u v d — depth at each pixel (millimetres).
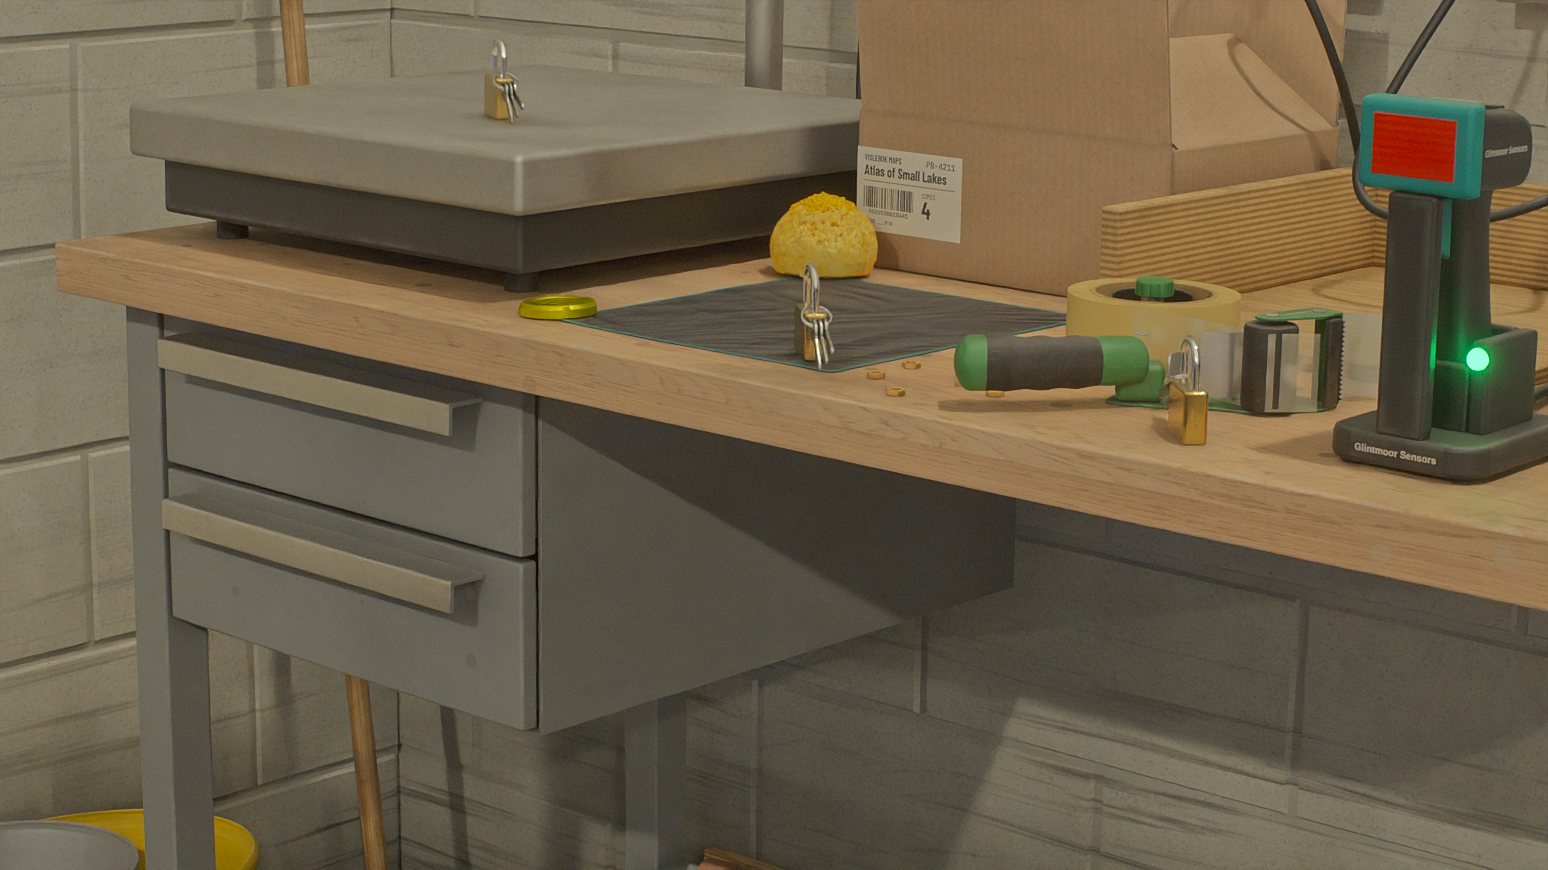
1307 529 1624
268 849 3165
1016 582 2691
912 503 2451
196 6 2931
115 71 2869
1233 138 2176
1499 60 2303
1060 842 2702
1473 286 1668
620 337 2008
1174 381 1745
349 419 2220
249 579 2329
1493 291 2193
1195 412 1718
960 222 2245
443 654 2188
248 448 2306
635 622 2216
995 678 2723
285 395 2212
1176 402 1734
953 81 2226
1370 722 2466
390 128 2214
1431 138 1614
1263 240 2166
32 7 2782
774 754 2921
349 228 2236
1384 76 2372
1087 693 2656
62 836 2779
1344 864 2504
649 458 2201
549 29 2989
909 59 2249
